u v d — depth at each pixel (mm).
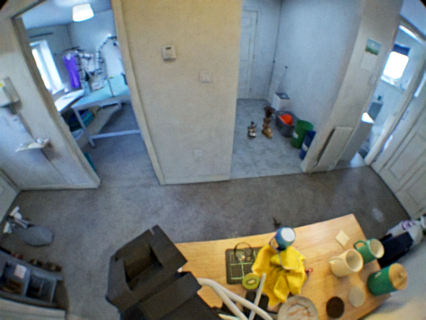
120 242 1381
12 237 1178
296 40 2200
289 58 2553
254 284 438
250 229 1515
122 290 114
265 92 3717
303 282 445
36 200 1633
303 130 2150
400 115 1433
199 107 1295
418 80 1046
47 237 1218
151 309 116
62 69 2597
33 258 1079
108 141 2598
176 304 124
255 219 1591
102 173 2041
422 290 236
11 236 1183
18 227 1004
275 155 2298
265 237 586
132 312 243
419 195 1263
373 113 2476
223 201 1754
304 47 2055
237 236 1467
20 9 428
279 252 483
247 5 2306
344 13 1132
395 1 550
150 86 1117
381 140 1814
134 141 2567
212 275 490
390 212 1491
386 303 334
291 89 2714
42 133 1194
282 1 2198
